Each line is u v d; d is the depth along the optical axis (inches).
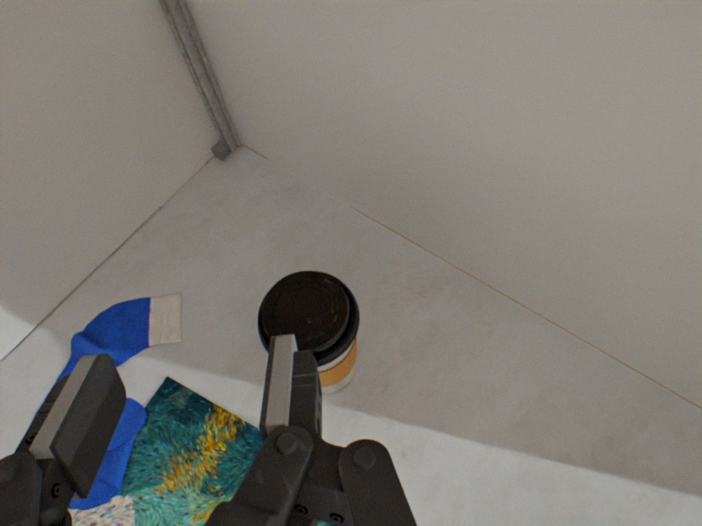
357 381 23.59
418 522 20.75
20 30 18.72
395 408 22.90
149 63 23.77
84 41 20.82
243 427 22.89
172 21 23.29
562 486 20.97
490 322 24.43
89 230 25.76
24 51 19.18
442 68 16.50
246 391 23.75
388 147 21.66
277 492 4.58
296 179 29.20
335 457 5.06
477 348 23.89
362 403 23.11
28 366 25.11
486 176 19.18
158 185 28.03
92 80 21.93
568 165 16.32
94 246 26.53
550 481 21.09
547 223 19.06
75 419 5.69
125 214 27.15
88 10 20.33
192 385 24.07
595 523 20.28
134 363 24.78
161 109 25.64
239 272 26.68
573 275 20.47
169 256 27.44
